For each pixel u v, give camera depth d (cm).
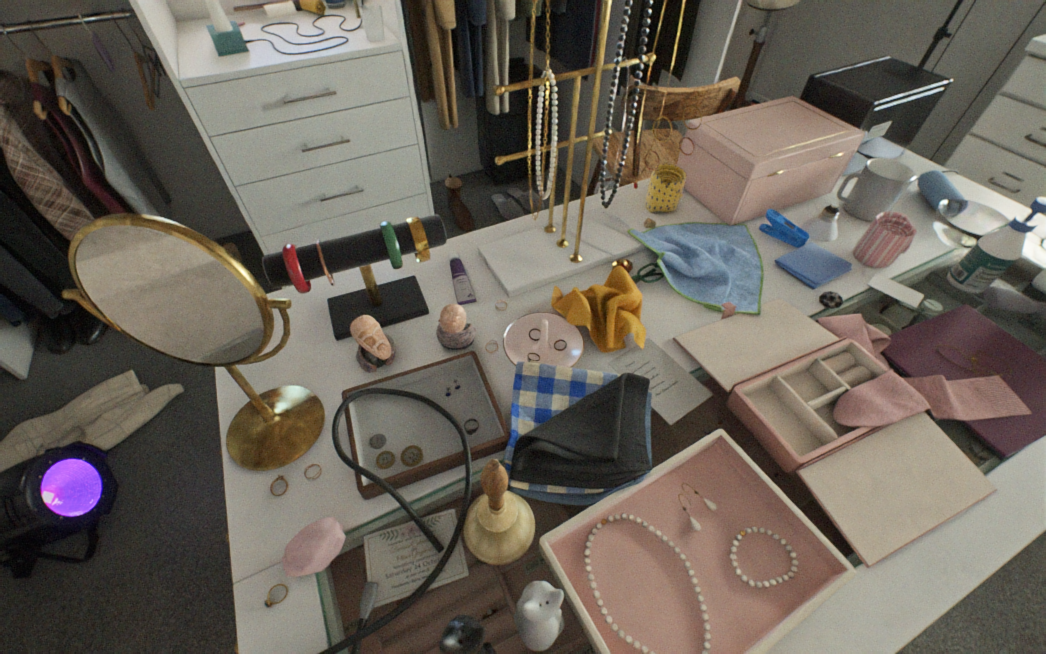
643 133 210.9
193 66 145.1
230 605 128.7
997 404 62.9
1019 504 55.3
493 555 50.8
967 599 128.9
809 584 49.3
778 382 63.7
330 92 155.3
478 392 65.2
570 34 196.6
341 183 182.6
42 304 167.1
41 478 121.8
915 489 55.2
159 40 132.6
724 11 215.6
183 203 216.8
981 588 130.7
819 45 282.5
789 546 51.2
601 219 89.2
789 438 60.6
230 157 158.9
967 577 50.2
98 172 155.8
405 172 191.6
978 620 125.6
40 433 159.2
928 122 247.0
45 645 122.9
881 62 100.8
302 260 63.1
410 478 55.9
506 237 85.8
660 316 75.3
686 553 51.3
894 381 62.1
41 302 166.4
